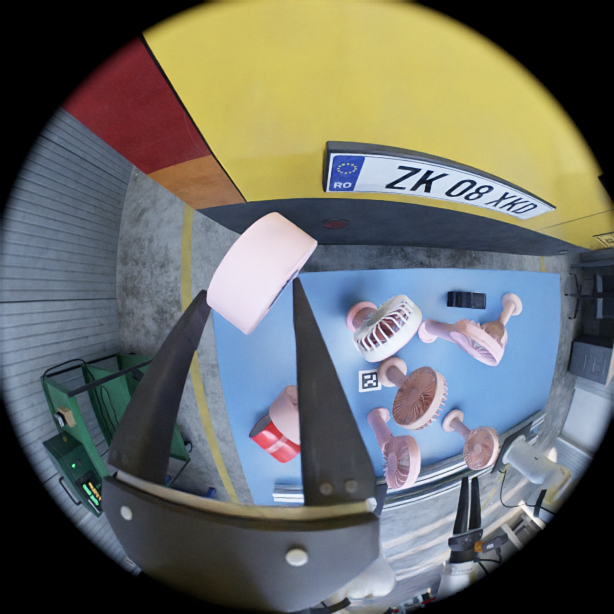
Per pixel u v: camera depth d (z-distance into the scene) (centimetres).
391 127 17.4
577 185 10.3
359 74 10.4
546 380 43.8
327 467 5.6
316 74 10.8
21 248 30.6
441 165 21.5
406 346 44.1
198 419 124.1
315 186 34.1
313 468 5.6
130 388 110.5
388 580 13.5
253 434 41.3
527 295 42.9
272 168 27.6
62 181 49.7
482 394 44.3
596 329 89.9
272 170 28.2
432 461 45.3
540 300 42.8
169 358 9.8
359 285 43.7
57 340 61.6
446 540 130.7
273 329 44.4
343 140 21.0
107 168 88.1
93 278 96.5
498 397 44.3
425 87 10.1
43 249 48.5
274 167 27.4
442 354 44.0
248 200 38.5
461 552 11.8
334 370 8.9
